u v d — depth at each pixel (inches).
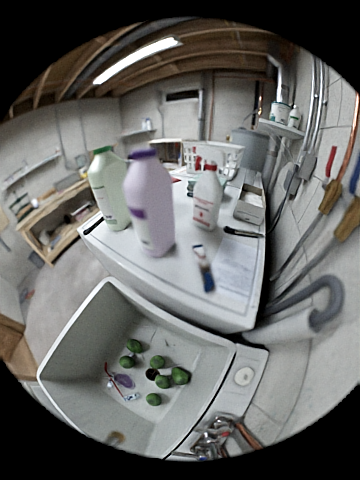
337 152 5.58
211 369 10.15
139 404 8.53
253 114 35.90
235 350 9.47
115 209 13.25
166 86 41.94
